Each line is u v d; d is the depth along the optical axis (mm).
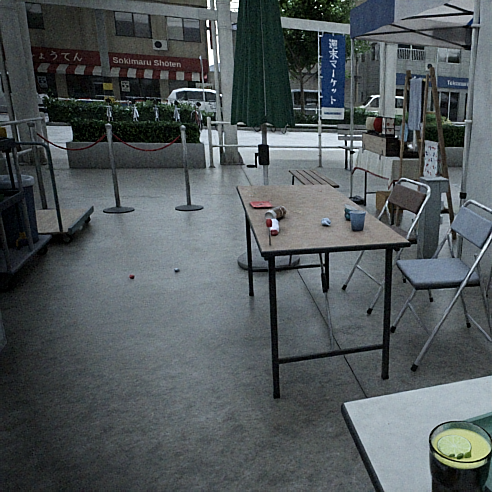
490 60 3320
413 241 3126
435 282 2376
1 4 7543
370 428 870
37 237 3689
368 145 5835
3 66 7817
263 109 3434
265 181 3723
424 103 4405
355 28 5620
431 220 3544
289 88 3612
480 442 668
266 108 3443
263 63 3391
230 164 9319
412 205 3103
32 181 3565
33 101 8345
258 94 3392
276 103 3456
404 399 960
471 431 689
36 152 4960
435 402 955
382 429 868
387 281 2202
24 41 8159
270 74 3415
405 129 5121
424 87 4585
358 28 5514
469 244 3661
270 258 1975
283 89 3502
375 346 2277
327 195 2982
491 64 3328
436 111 4430
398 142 5380
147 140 8409
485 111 3417
